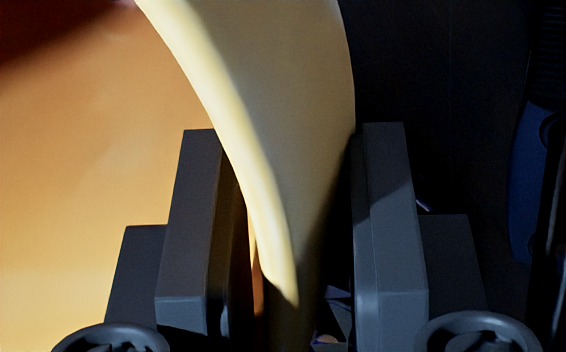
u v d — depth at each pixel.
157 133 0.235
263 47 0.128
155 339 0.125
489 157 0.280
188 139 0.156
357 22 0.267
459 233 0.149
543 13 0.237
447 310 0.136
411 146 0.283
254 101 0.124
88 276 0.217
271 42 0.130
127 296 0.141
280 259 0.133
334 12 0.150
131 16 0.262
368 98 0.278
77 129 0.245
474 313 0.126
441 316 0.126
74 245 0.224
